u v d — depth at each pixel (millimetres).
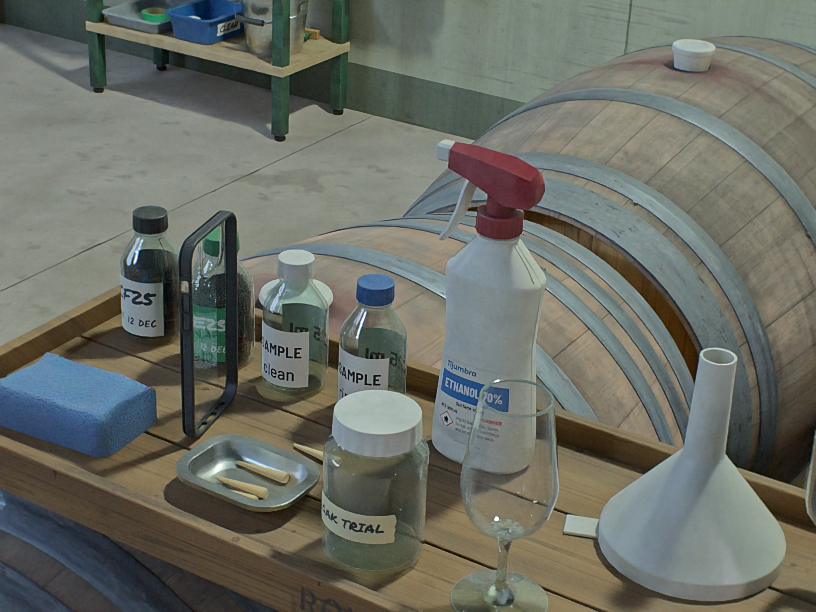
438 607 1009
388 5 4830
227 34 4862
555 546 1077
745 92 2205
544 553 1069
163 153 4610
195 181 4418
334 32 4876
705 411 1024
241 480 1130
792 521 1117
